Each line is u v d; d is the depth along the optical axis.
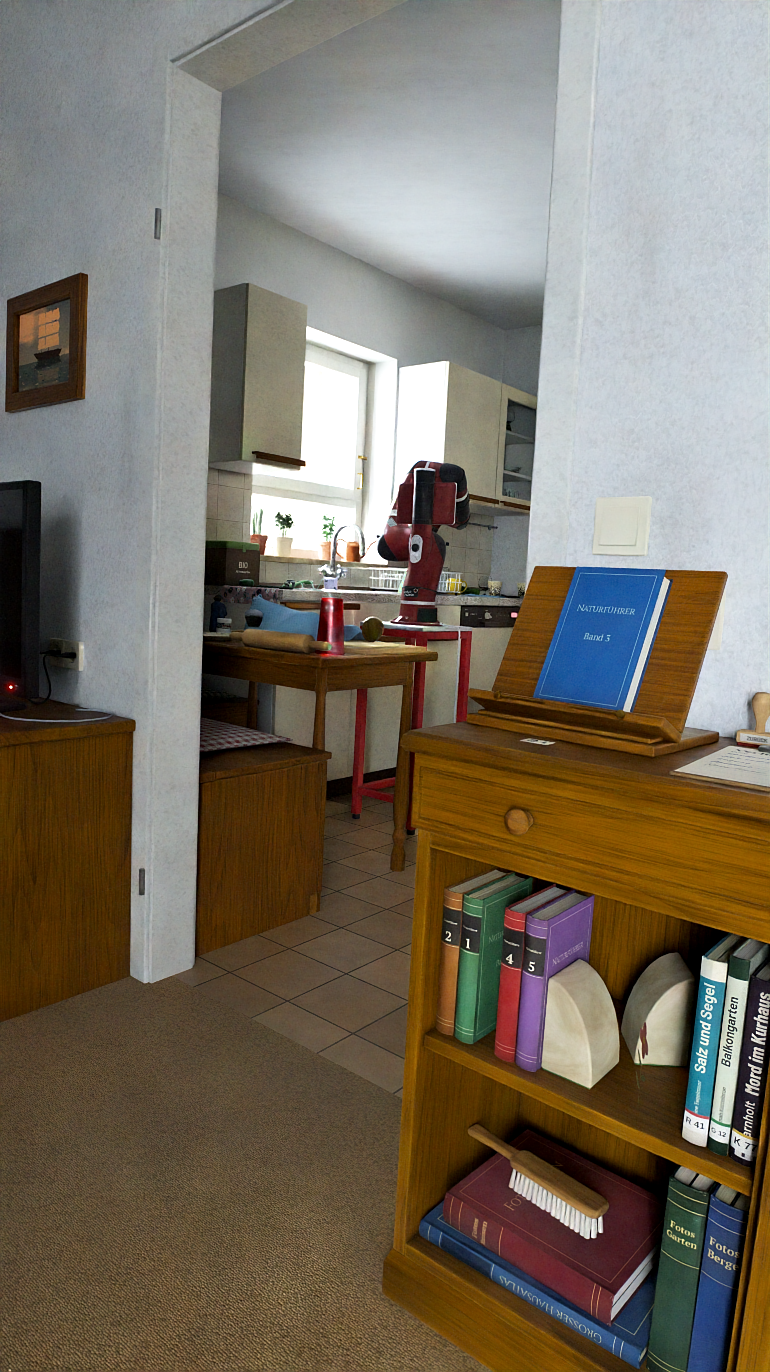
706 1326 0.885
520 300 4.773
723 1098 0.863
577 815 0.898
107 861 1.932
